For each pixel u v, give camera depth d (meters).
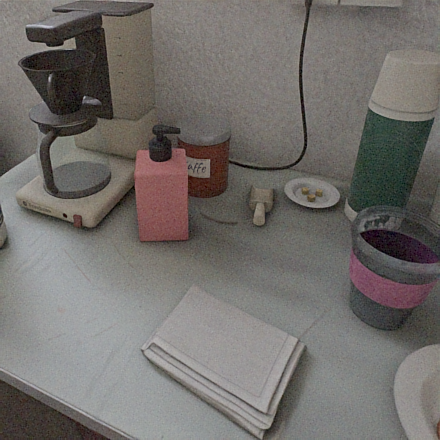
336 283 0.548
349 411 0.405
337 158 0.766
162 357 0.451
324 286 0.545
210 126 0.707
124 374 0.448
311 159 0.790
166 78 0.850
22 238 0.656
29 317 0.520
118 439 0.405
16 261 0.610
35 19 0.930
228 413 0.402
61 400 0.428
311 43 0.692
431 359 0.431
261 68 0.751
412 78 0.520
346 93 0.705
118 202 0.732
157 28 0.806
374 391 0.421
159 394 0.428
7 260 0.613
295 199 0.696
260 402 0.403
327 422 0.397
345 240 0.621
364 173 0.610
